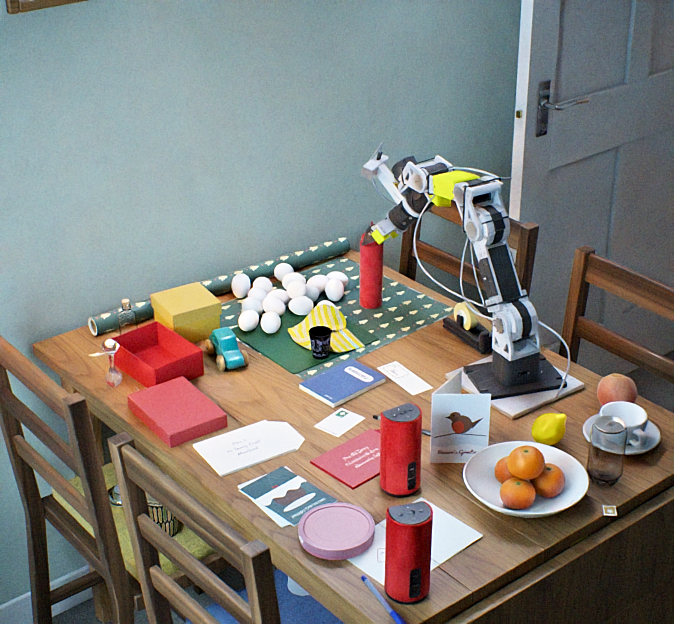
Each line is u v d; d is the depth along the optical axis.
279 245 3.152
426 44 3.225
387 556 1.986
